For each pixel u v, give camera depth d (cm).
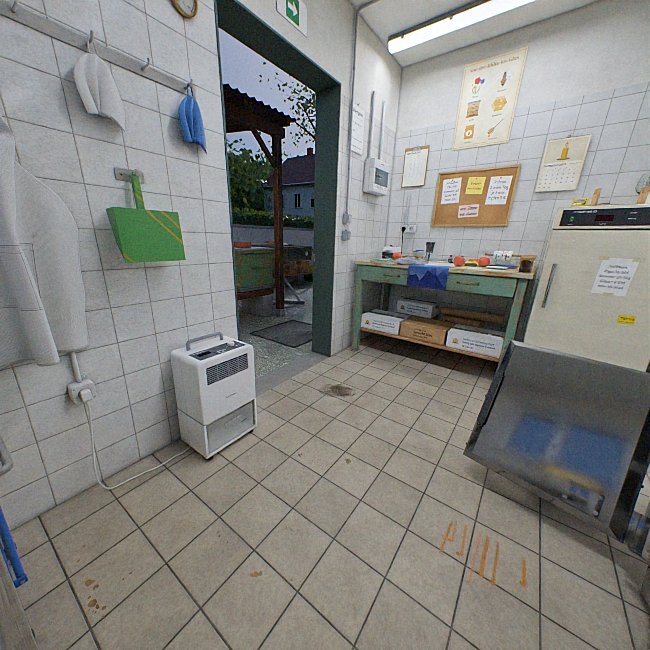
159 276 129.1
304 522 111.1
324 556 99.8
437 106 253.0
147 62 106.5
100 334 115.7
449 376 231.5
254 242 558.3
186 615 84.2
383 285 320.3
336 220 228.3
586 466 107.9
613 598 92.0
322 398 194.9
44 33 89.6
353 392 203.5
